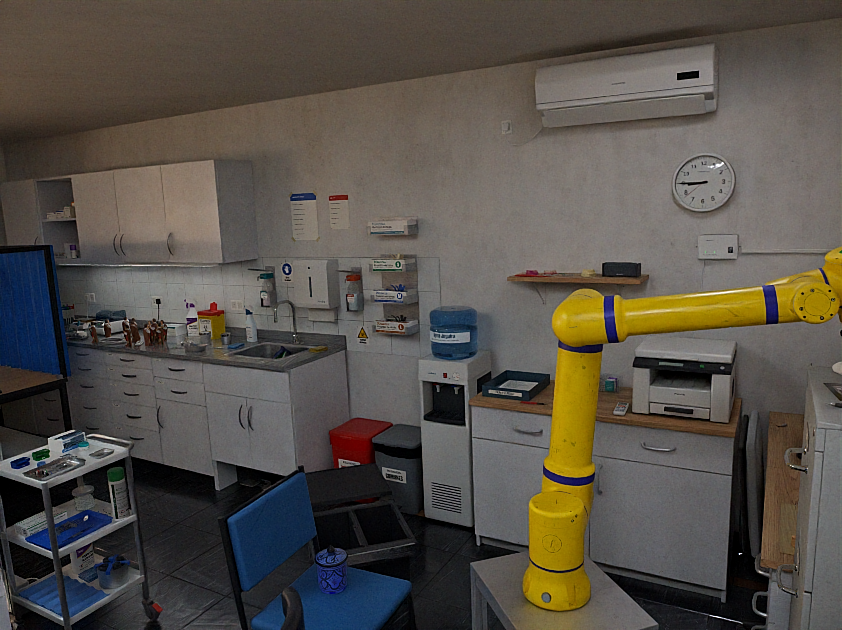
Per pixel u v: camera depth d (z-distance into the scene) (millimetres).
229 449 3985
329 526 3076
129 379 4362
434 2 2244
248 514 2046
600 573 1965
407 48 2889
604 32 2736
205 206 4082
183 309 4819
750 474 2222
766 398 2980
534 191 3359
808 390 1531
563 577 1794
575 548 1791
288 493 2231
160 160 4687
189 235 4197
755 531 2245
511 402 3112
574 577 1804
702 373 2982
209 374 3959
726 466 2652
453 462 3475
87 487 2850
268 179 4218
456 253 3640
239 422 3857
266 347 4233
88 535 2591
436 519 3597
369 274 3943
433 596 2914
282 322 4355
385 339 3966
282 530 2183
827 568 1249
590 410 1894
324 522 3066
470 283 3629
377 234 3736
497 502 3216
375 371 4054
